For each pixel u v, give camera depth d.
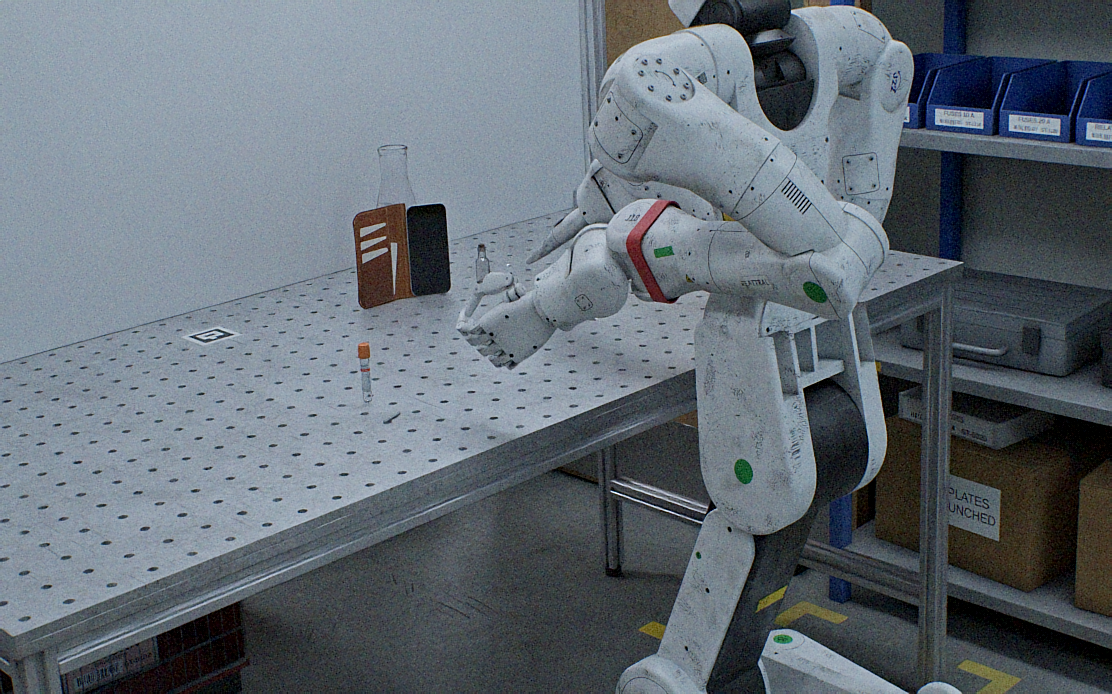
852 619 3.305
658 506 3.399
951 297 2.764
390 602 3.503
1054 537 3.123
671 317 2.539
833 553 3.087
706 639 2.108
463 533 3.833
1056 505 3.107
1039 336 3.010
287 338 2.550
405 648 3.297
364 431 2.119
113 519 1.882
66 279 2.562
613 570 3.555
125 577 1.726
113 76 2.561
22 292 2.513
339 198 2.913
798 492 1.897
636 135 1.715
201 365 2.439
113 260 2.615
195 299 2.736
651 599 3.444
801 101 1.918
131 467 2.042
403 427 2.125
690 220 1.894
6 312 2.500
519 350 2.059
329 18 2.833
